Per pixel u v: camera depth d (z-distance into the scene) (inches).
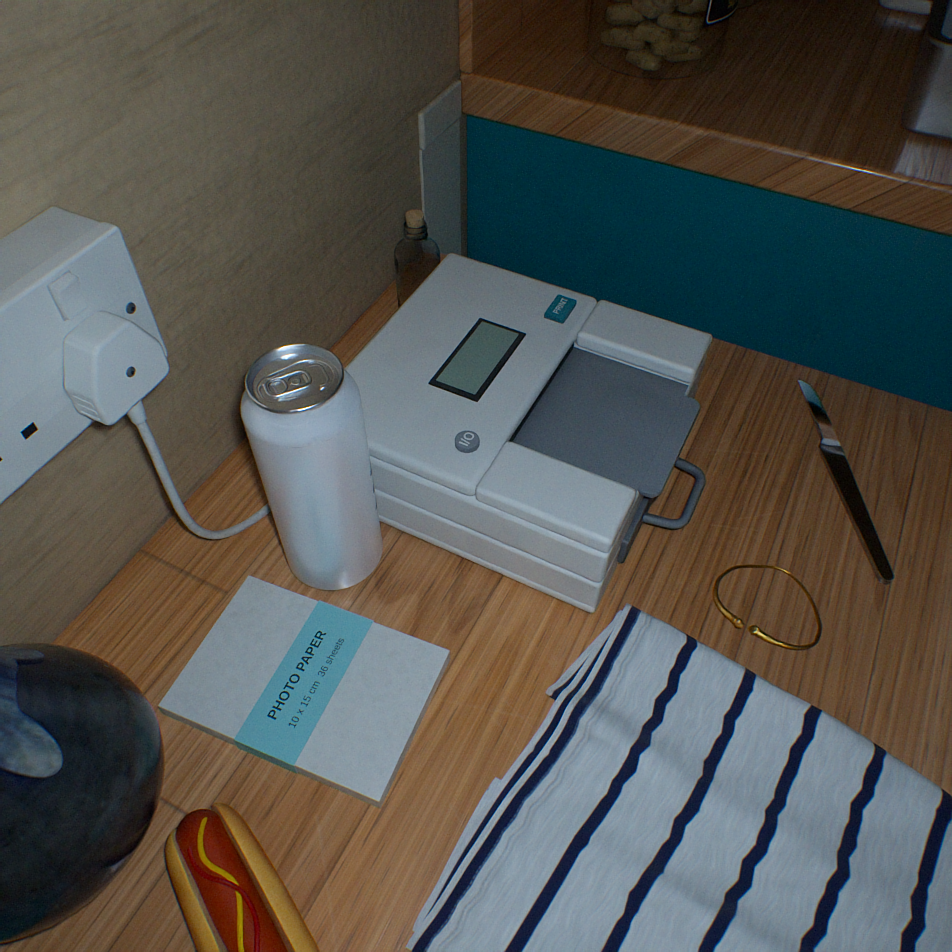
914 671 19.94
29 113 14.92
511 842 17.08
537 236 32.85
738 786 17.70
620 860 16.62
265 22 19.52
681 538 22.49
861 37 30.95
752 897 16.21
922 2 32.00
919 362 28.93
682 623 20.77
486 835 17.22
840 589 21.45
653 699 19.03
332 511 18.56
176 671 19.85
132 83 16.72
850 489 23.41
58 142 15.67
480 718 19.11
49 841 13.85
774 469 24.14
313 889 16.72
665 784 17.61
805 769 17.89
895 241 26.34
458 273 24.49
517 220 32.75
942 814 17.24
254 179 21.20
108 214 17.36
